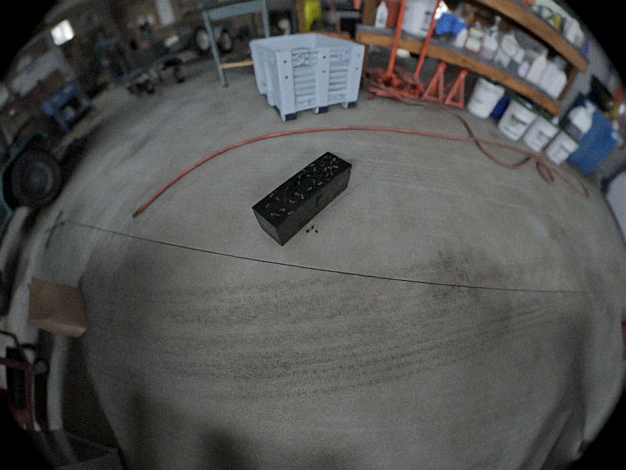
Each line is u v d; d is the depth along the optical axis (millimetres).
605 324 420
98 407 407
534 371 455
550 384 400
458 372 517
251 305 660
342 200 883
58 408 322
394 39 1041
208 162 1050
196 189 944
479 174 995
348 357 573
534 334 533
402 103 1427
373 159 1028
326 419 478
